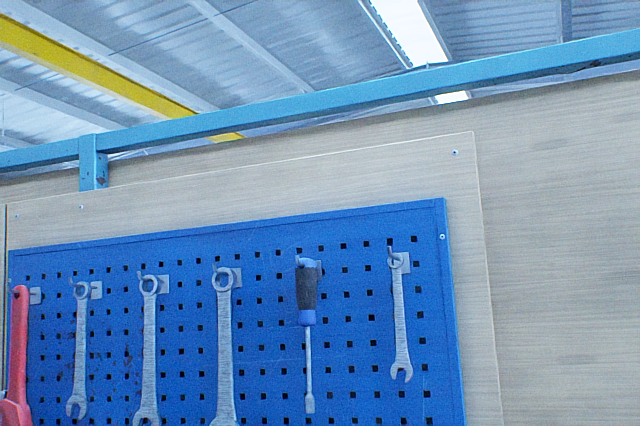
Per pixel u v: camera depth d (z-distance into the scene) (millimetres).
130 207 1200
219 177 1138
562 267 965
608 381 923
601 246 949
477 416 928
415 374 948
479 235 960
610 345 928
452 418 921
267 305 1050
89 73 6523
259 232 1072
